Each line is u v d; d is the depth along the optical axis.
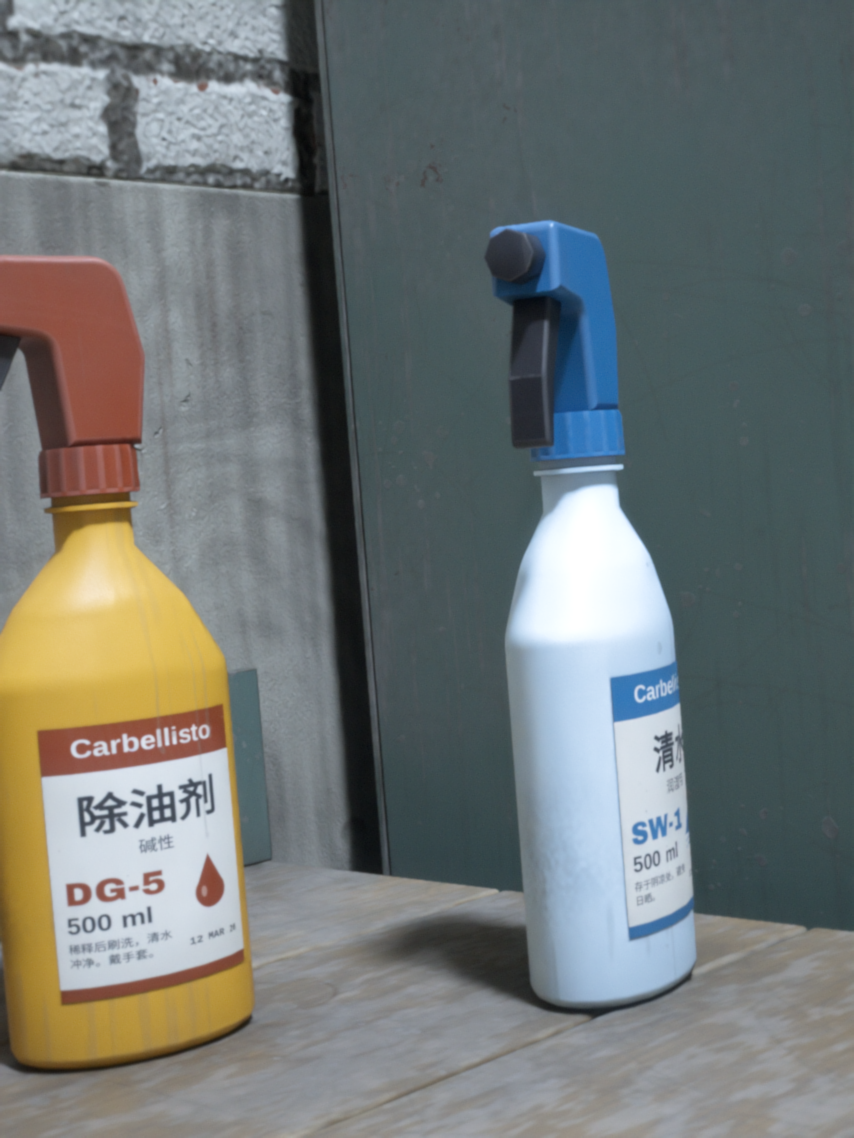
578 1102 0.541
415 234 0.929
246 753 0.940
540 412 0.619
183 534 0.946
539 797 0.632
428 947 0.742
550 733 0.627
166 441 0.940
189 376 0.952
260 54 0.997
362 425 0.966
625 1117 0.525
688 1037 0.595
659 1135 0.508
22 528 0.876
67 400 0.614
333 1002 0.671
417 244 0.929
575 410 0.650
